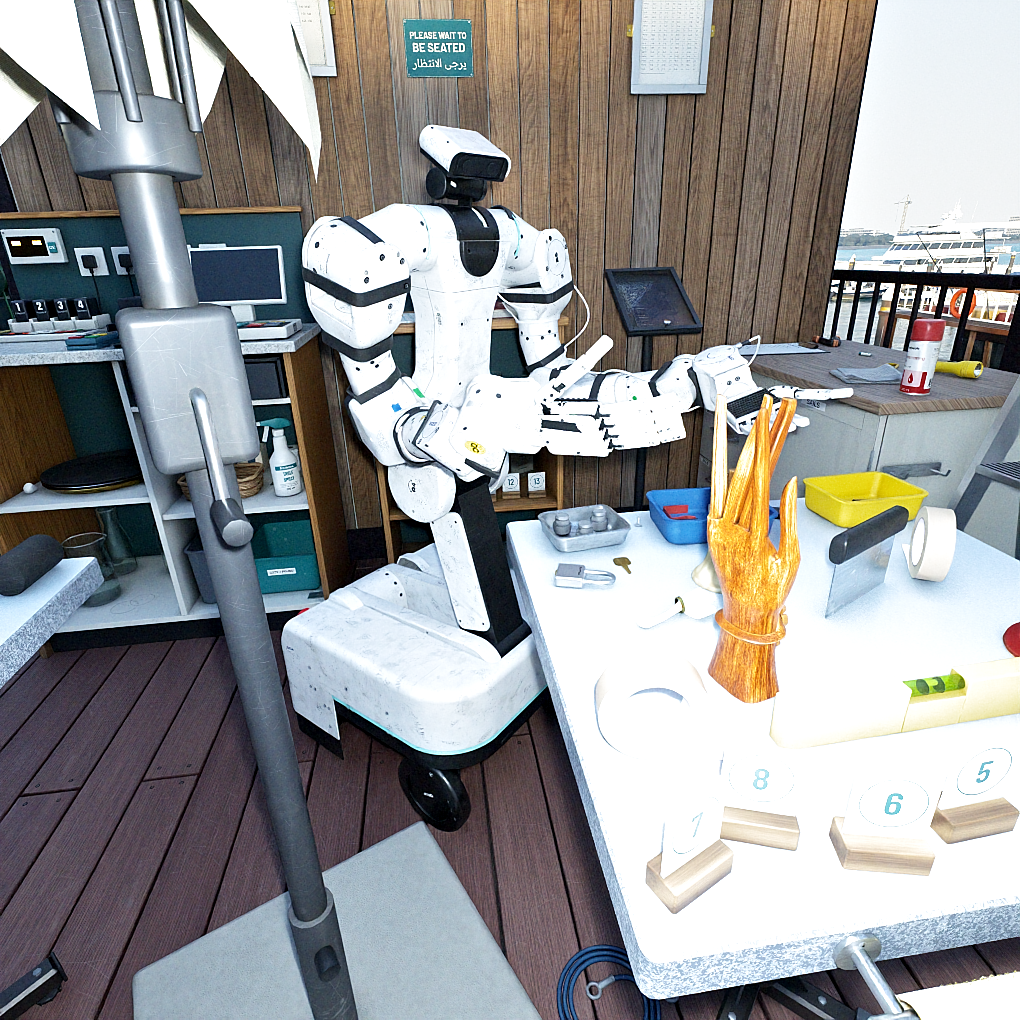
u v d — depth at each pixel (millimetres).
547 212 2096
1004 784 461
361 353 961
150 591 2086
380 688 1227
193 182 1926
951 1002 370
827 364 1893
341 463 2334
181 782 1451
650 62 1962
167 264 495
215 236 1968
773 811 460
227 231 1967
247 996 966
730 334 2345
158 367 498
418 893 1114
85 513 2193
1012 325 1769
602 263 2183
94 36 432
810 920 408
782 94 2054
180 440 523
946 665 647
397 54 1871
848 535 692
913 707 550
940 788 418
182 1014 946
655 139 2055
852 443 1548
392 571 1615
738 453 2136
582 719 589
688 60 1974
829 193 2196
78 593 895
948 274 1944
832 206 2215
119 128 436
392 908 1090
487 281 1094
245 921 1076
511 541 963
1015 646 661
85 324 1916
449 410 837
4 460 1803
